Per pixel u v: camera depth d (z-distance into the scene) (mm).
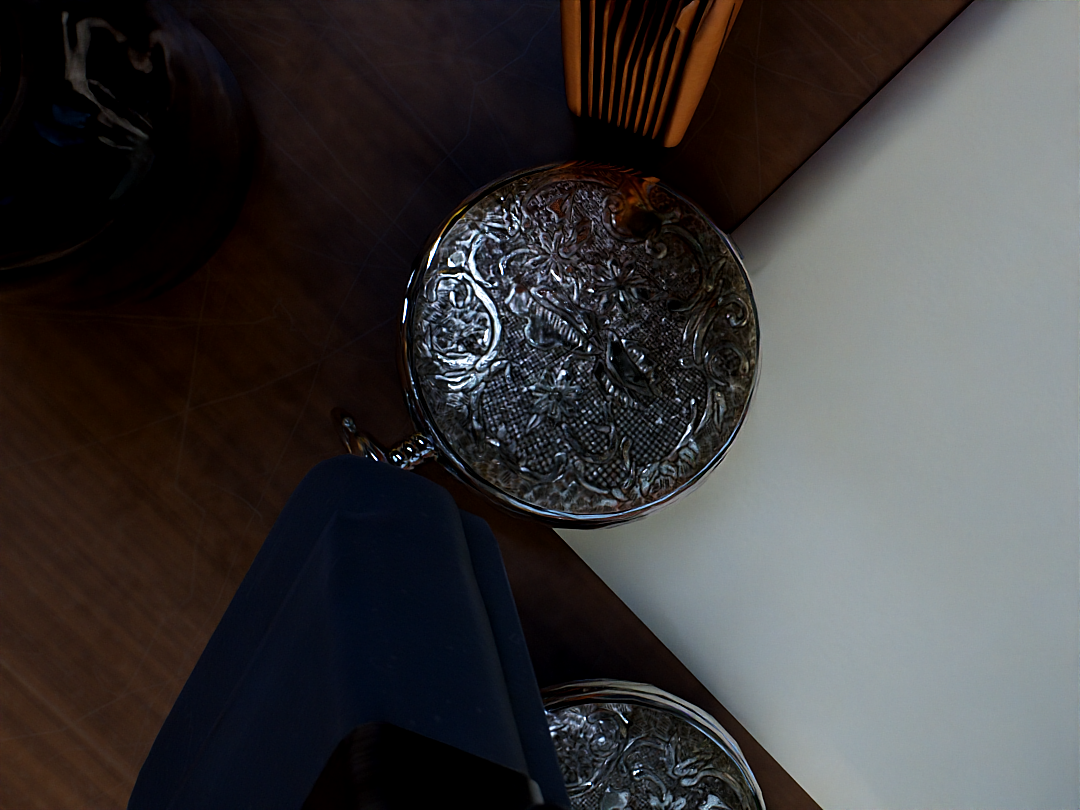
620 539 287
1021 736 295
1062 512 296
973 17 293
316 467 153
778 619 290
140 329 278
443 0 284
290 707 126
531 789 115
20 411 276
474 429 267
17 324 276
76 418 277
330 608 128
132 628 278
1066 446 296
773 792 290
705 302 276
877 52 292
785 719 290
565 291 270
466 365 267
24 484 276
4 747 276
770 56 290
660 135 288
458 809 109
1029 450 295
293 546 150
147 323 278
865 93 292
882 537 292
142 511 278
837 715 291
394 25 283
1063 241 295
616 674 287
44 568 277
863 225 291
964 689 294
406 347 267
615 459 271
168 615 279
